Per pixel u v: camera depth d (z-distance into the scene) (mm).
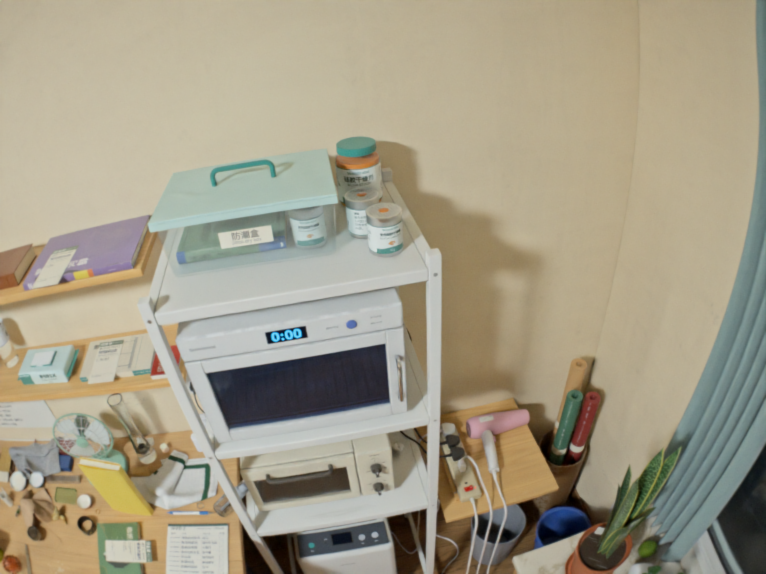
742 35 653
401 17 981
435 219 1264
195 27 905
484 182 1234
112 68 903
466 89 1096
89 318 1214
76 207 1049
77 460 1358
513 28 1030
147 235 1049
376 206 881
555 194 1291
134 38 881
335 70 1020
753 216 709
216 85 985
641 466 1403
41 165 969
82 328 1225
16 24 743
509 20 1018
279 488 1277
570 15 1027
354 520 1234
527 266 1402
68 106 917
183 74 954
